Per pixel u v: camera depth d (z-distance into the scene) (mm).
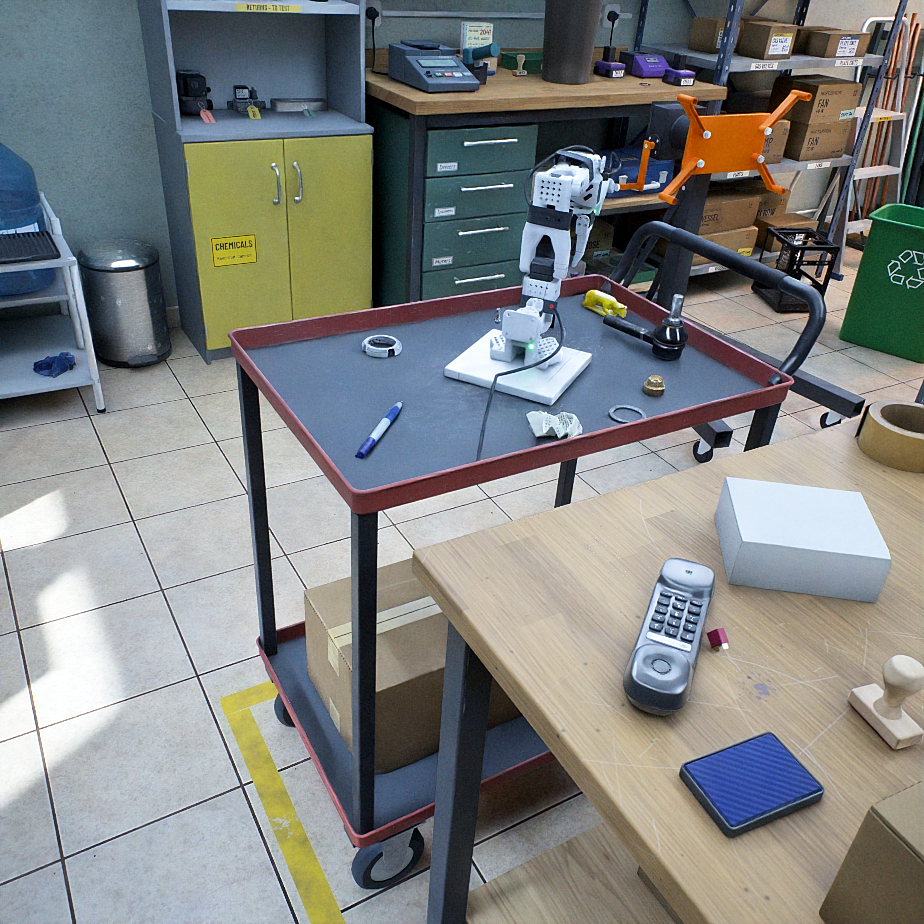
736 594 840
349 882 1431
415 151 2722
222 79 2864
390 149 2949
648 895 1233
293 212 2841
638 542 901
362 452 1031
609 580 845
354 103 2878
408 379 1225
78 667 1789
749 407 1207
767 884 587
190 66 2798
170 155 2739
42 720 1672
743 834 617
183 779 1578
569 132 3672
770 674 752
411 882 1437
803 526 848
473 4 3190
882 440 1059
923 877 487
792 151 3745
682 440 2743
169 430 2602
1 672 1767
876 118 3949
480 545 880
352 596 1036
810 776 649
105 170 2851
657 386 1218
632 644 772
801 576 835
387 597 1443
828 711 720
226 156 2648
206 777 1584
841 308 3818
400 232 3025
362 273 3081
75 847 1457
